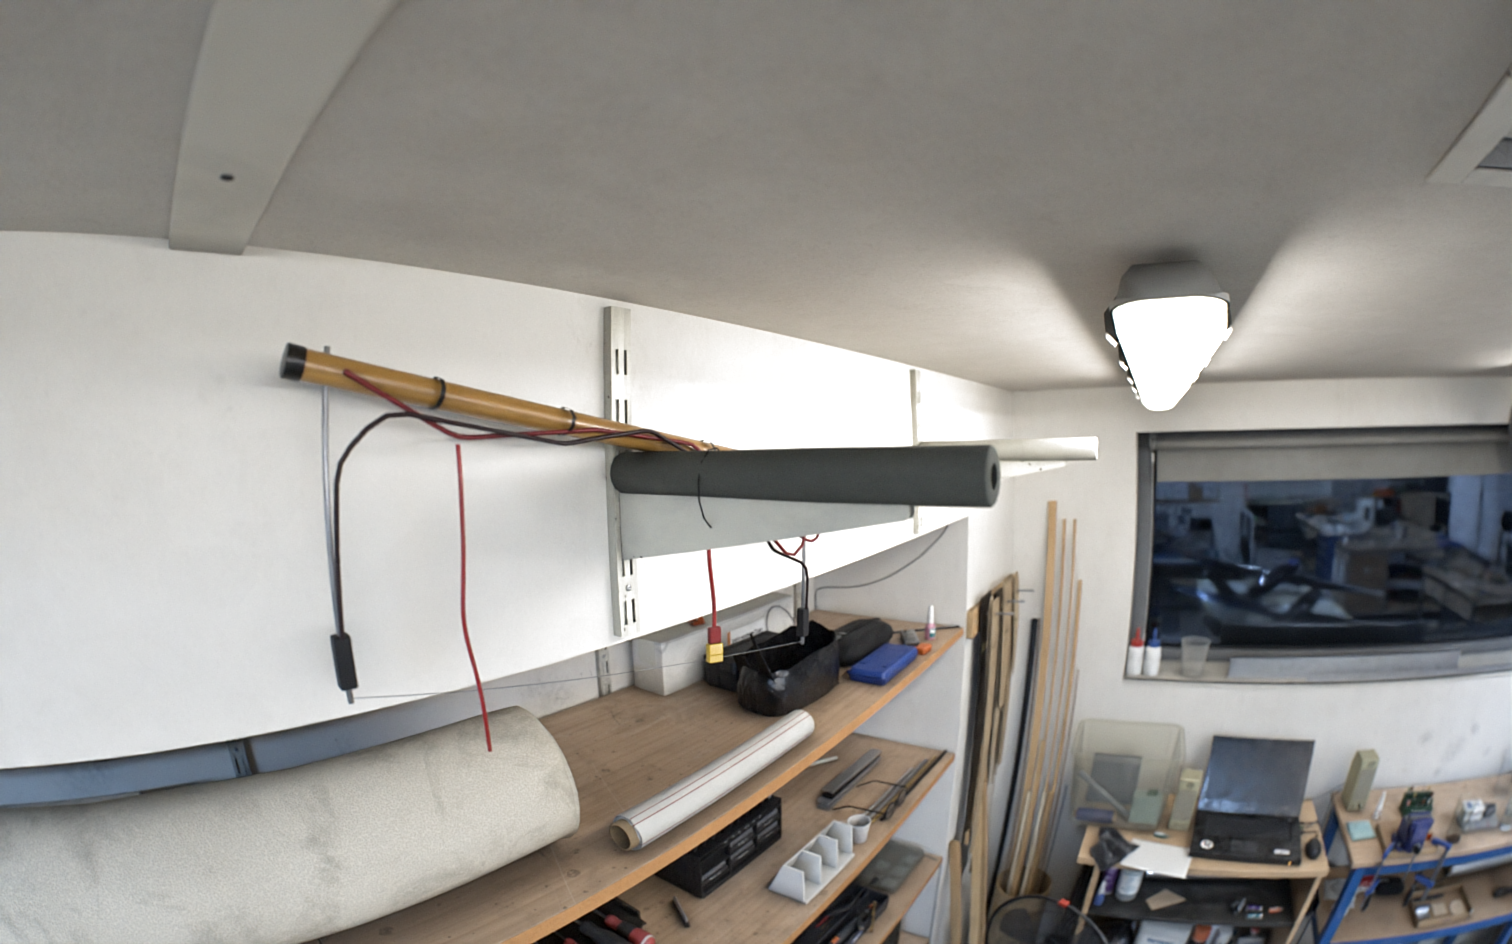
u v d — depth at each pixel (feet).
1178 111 0.696
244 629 1.062
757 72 0.727
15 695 0.539
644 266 1.649
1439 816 2.389
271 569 1.134
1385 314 1.626
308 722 1.158
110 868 0.712
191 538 0.977
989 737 5.273
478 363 1.619
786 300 2.124
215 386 1.035
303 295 1.206
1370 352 2.556
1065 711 5.844
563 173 1.013
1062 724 5.998
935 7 0.567
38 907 0.428
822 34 0.638
